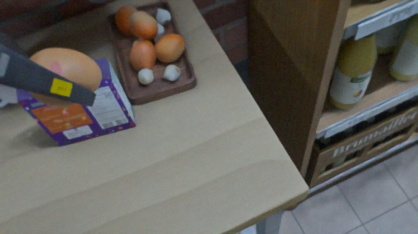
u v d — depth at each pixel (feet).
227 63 2.368
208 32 2.462
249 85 4.057
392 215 4.721
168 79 2.271
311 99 2.795
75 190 2.090
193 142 2.175
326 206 4.789
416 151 5.024
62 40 2.474
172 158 2.143
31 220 2.035
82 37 2.478
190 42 2.437
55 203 2.066
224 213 2.017
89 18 2.535
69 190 2.091
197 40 2.441
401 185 4.860
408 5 2.243
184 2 2.561
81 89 0.927
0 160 2.171
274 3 2.661
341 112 3.287
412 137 4.658
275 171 2.095
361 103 3.313
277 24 2.765
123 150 2.170
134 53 2.211
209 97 2.282
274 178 2.080
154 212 2.030
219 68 2.357
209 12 3.109
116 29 2.461
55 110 1.920
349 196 4.826
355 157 4.366
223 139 2.177
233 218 2.005
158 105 2.273
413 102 4.176
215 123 2.216
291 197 2.040
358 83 2.955
